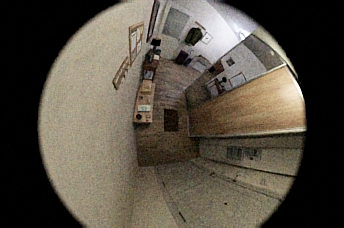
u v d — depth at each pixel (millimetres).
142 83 1182
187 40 1239
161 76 1899
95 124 176
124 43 174
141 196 516
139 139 1464
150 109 1197
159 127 1688
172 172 1225
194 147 2028
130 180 569
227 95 877
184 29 828
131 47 262
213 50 1459
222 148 1285
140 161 1391
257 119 454
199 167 1313
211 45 1280
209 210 291
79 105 85
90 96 125
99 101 186
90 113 141
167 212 334
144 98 1173
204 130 1434
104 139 246
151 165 1476
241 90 622
